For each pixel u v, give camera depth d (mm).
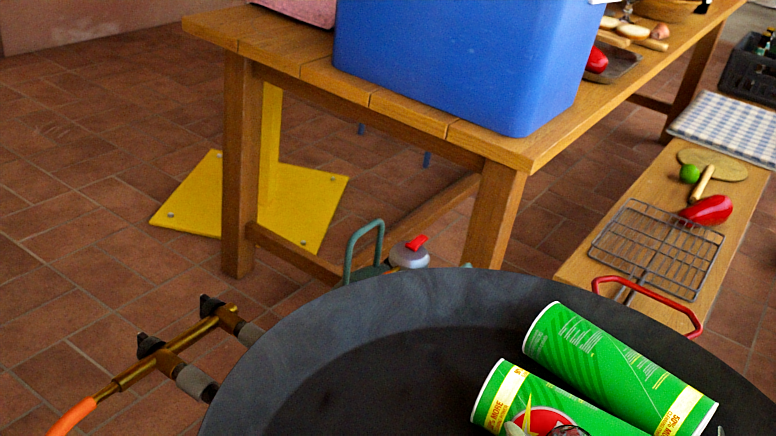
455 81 1269
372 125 1506
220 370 1677
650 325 734
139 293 1869
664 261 1533
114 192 2267
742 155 2101
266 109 2117
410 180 2630
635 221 1680
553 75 1237
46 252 1958
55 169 2334
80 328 1731
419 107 1314
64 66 3058
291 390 650
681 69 4406
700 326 734
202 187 2348
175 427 1517
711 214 1664
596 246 1490
